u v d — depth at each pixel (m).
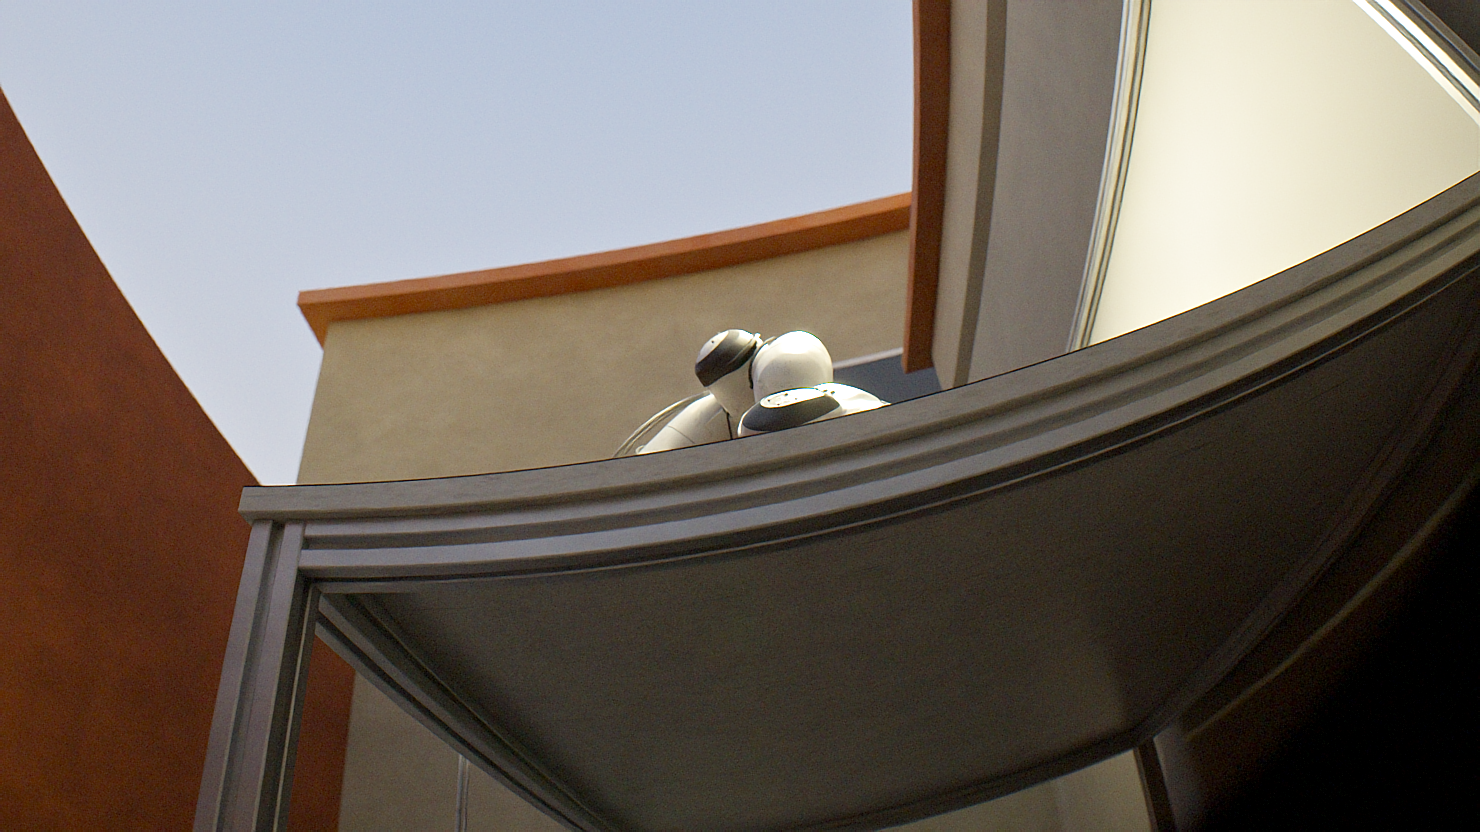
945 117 3.364
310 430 6.405
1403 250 0.529
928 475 0.563
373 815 3.703
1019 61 2.520
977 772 1.322
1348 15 0.897
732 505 0.601
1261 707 1.016
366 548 0.632
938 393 0.610
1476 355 0.576
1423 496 0.729
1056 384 0.578
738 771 1.096
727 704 0.893
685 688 0.854
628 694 0.860
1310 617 0.949
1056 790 2.024
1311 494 0.760
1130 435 0.551
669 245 7.006
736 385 1.311
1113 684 1.067
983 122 2.957
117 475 3.184
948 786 1.371
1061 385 0.577
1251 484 0.710
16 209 3.055
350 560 0.613
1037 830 2.753
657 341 6.528
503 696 0.865
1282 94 1.086
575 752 1.000
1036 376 0.591
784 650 0.801
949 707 0.988
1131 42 1.547
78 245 3.393
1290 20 1.045
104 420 3.224
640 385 6.215
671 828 1.372
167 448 3.599
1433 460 0.725
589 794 1.158
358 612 0.685
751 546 0.585
